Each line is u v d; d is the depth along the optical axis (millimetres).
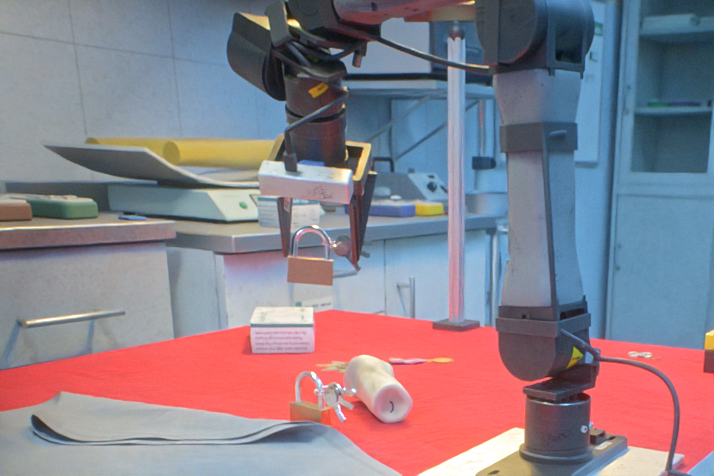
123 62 2156
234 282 1759
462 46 1544
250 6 2441
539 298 852
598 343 1557
